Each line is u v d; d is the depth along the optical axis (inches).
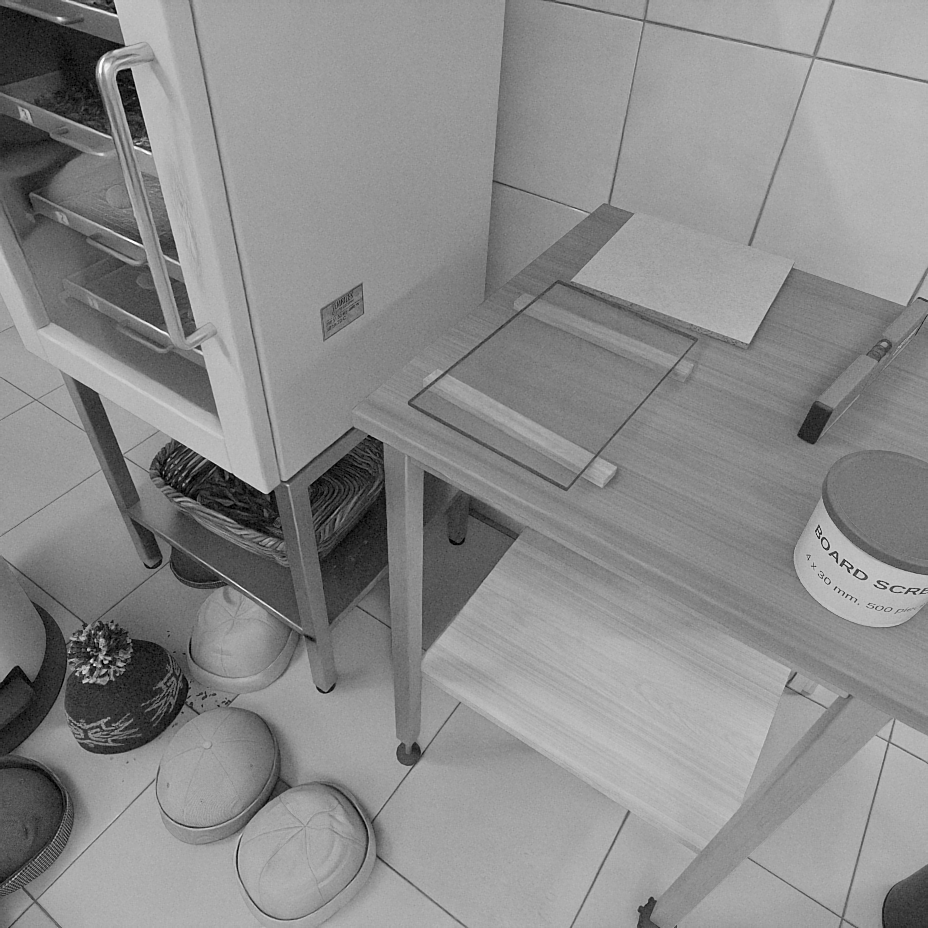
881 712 21.46
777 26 31.87
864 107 31.76
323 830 42.23
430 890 43.79
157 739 49.50
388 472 29.19
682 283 33.12
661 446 26.13
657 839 46.40
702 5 33.02
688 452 25.99
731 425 27.09
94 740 47.08
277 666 52.59
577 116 39.26
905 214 33.17
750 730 40.43
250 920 42.31
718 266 34.30
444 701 52.37
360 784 48.01
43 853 42.64
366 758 49.23
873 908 44.16
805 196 35.12
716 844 31.78
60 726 49.84
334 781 48.07
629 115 37.67
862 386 27.75
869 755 50.95
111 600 57.10
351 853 42.31
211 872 43.97
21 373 75.97
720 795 37.91
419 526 31.91
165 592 57.82
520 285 32.93
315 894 40.78
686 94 35.54
